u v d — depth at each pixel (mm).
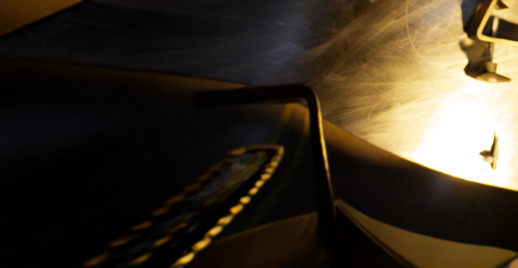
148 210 667
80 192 635
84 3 156
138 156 646
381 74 247
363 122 240
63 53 155
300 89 51
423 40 265
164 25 162
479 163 307
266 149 50
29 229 629
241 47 174
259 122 711
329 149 851
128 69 162
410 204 1044
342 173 879
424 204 1078
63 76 606
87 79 612
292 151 764
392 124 256
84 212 642
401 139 261
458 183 1154
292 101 61
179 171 669
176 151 661
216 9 168
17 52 153
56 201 630
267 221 756
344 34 224
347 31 225
